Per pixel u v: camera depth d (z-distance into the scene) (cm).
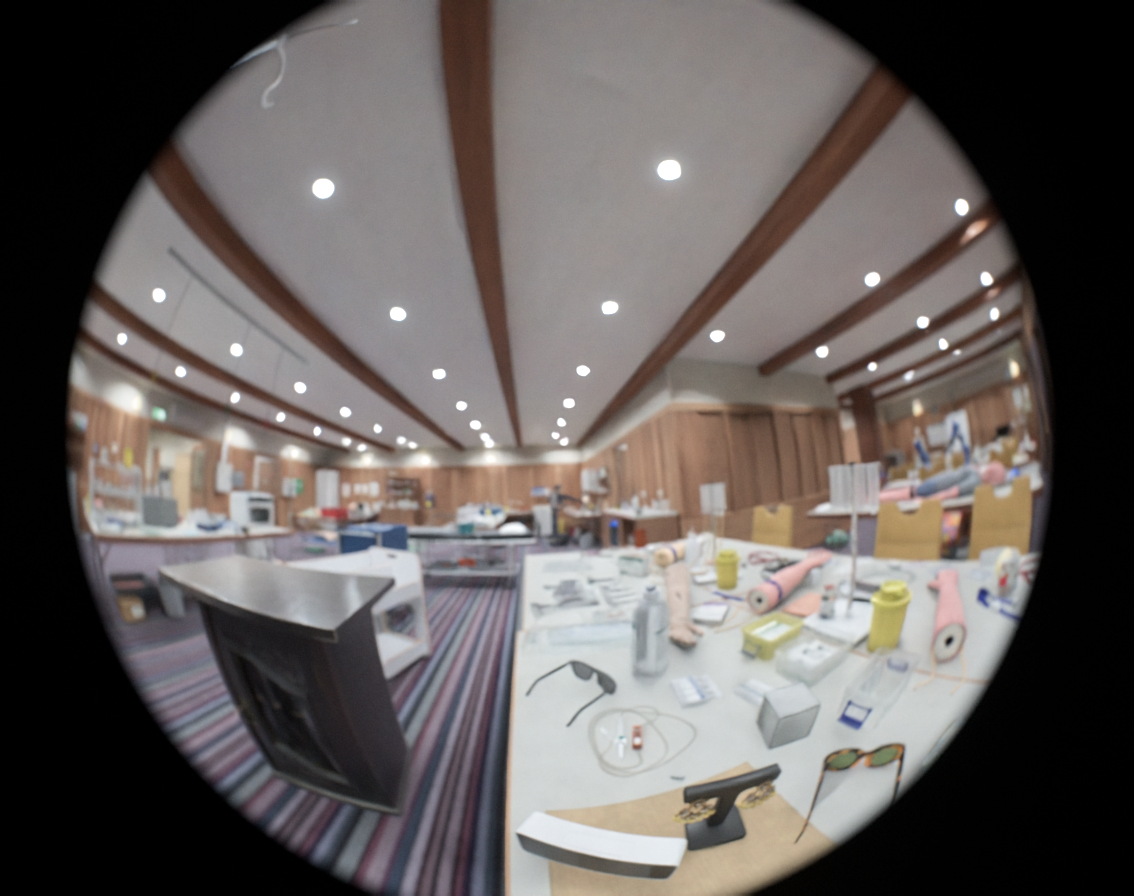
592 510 624.0
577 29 35.3
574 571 158.3
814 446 360.3
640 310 253.9
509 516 871.0
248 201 67.3
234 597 35.7
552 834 10.4
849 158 51.9
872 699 16.3
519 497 885.6
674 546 152.6
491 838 29.5
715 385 354.6
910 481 220.4
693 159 101.3
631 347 327.1
